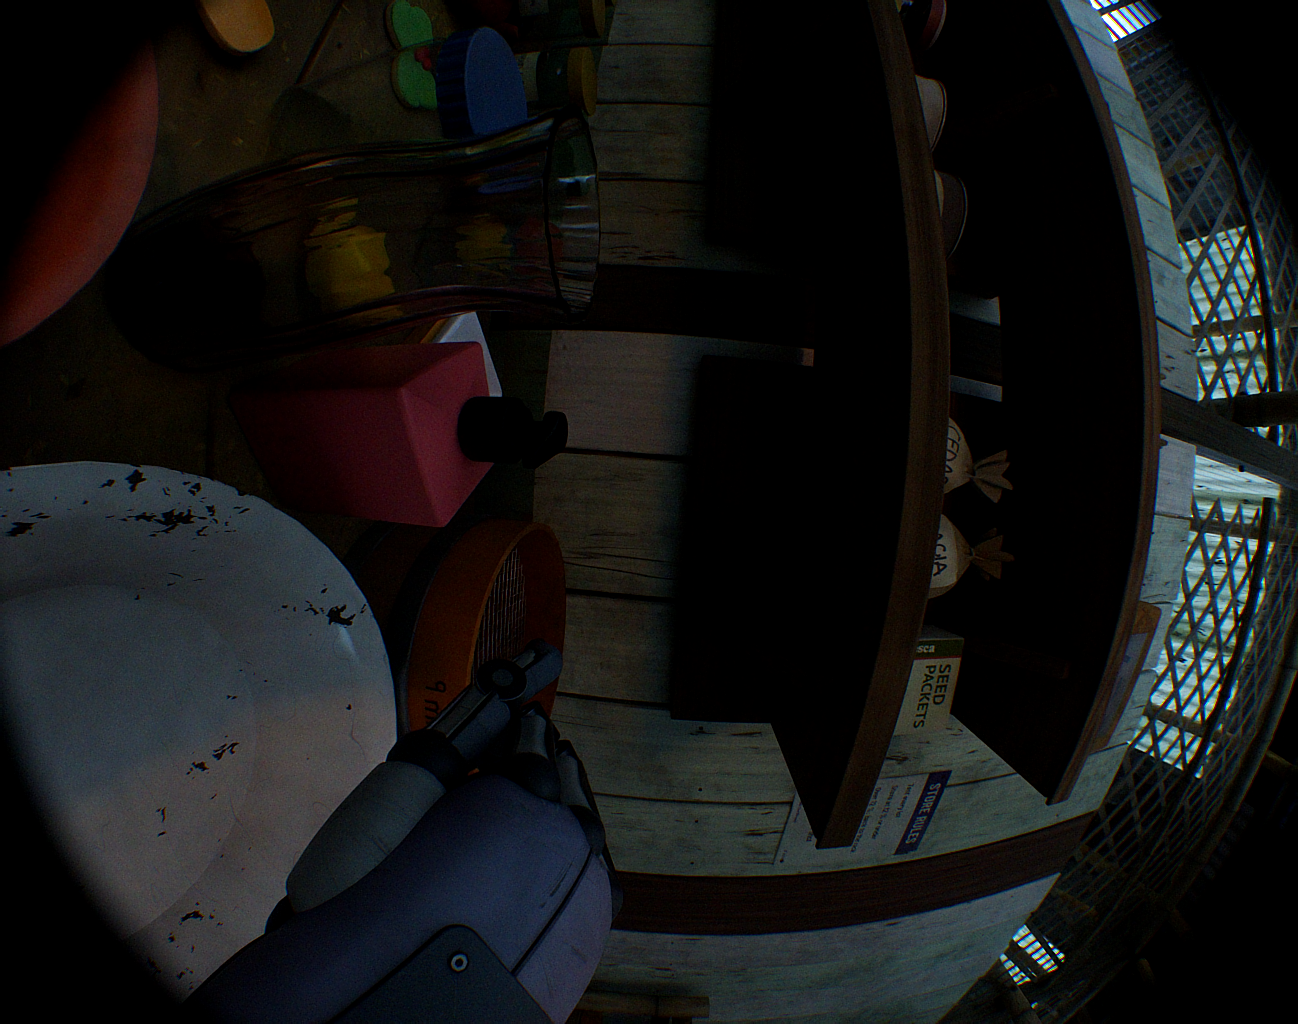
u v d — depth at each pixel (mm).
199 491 88
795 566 445
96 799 58
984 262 403
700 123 431
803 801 312
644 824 522
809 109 358
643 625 492
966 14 297
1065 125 231
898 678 246
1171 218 392
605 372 467
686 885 534
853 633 283
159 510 76
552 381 470
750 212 411
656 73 423
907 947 549
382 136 190
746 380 430
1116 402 250
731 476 439
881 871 524
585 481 479
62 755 51
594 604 492
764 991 569
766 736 501
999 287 399
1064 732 267
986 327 444
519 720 99
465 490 193
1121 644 239
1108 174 206
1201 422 431
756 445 435
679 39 415
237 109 91
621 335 463
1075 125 219
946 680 334
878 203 250
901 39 199
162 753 93
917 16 280
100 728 68
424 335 262
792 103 354
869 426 287
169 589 106
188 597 115
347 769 170
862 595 278
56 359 56
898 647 244
